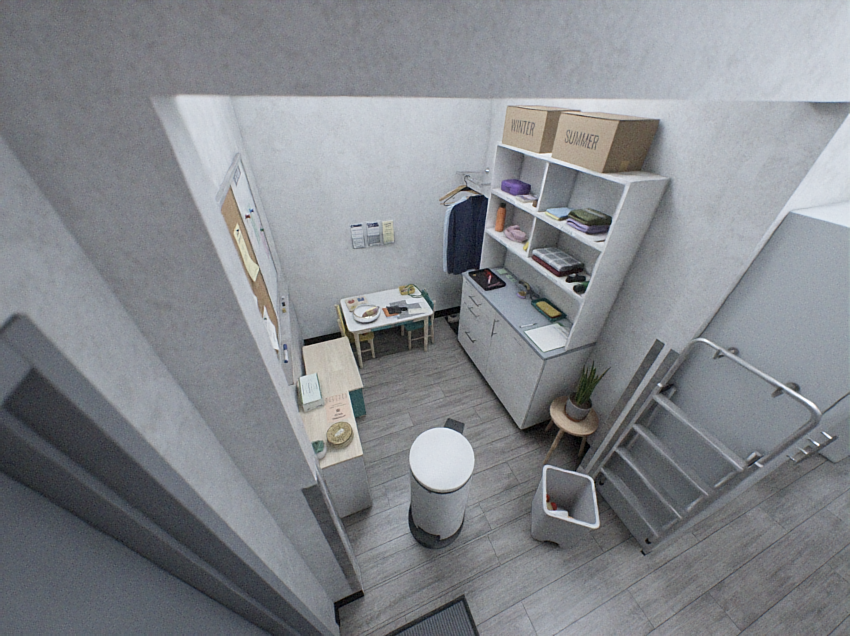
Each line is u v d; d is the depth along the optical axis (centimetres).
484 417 266.7
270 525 92.3
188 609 60.4
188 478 54.9
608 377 207.2
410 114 242.7
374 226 278.0
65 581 38.5
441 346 336.4
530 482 224.3
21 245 33.3
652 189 147.1
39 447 34.6
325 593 148.4
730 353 122.6
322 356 265.5
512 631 163.3
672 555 191.3
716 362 134.6
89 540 43.0
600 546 194.2
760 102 114.9
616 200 174.3
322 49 39.3
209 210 48.9
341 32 39.1
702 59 60.0
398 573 181.4
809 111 93.2
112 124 36.3
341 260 290.5
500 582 179.2
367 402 276.3
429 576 180.6
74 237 40.9
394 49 41.9
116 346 44.3
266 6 35.5
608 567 185.9
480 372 307.7
